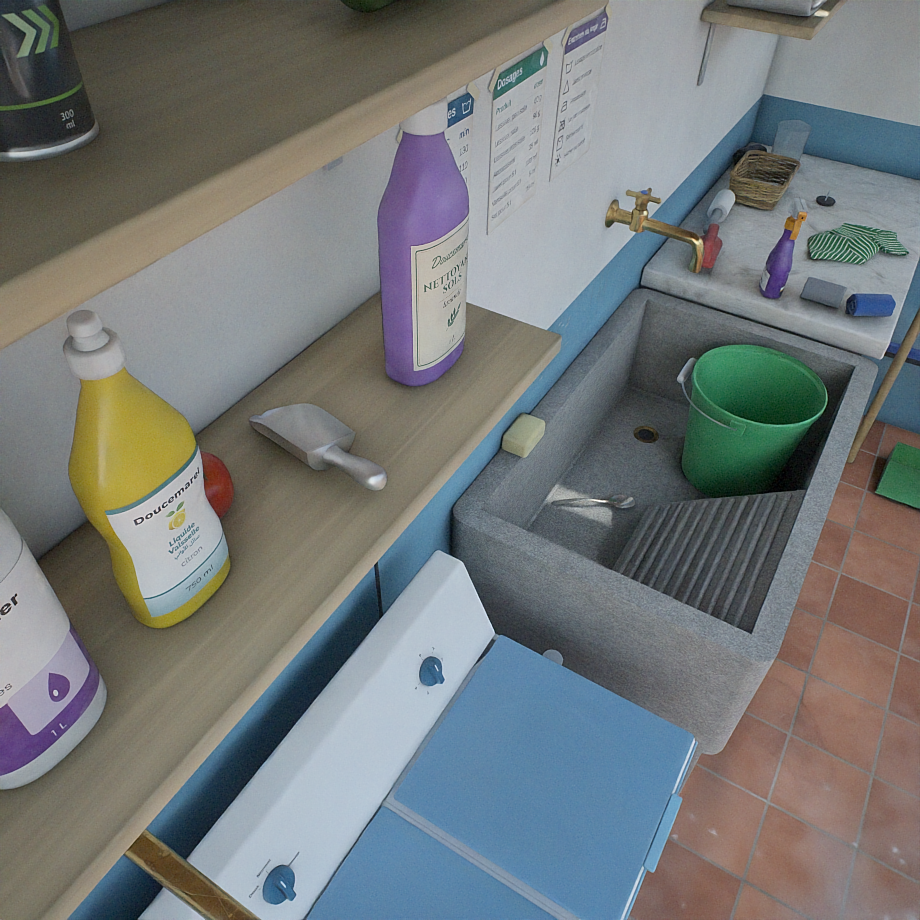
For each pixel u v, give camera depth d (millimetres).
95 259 297
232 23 491
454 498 1384
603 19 1150
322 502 658
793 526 1368
